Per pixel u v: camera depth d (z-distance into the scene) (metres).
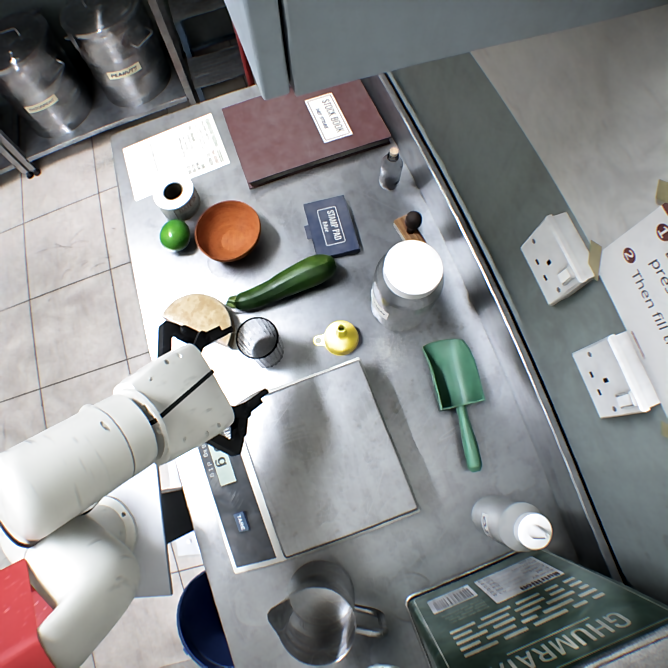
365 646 0.634
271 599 0.667
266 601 0.666
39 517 0.302
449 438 0.723
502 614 0.475
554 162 0.485
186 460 0.746
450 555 0.666
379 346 0.780
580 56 0.386
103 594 0.314
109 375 1.717
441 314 0.788
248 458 0.680
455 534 0.675
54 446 0.333
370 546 0.681
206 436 0.452
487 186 0.662
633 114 0.353
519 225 0.610
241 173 0.911
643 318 0.412
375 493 0.628
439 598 0.600
